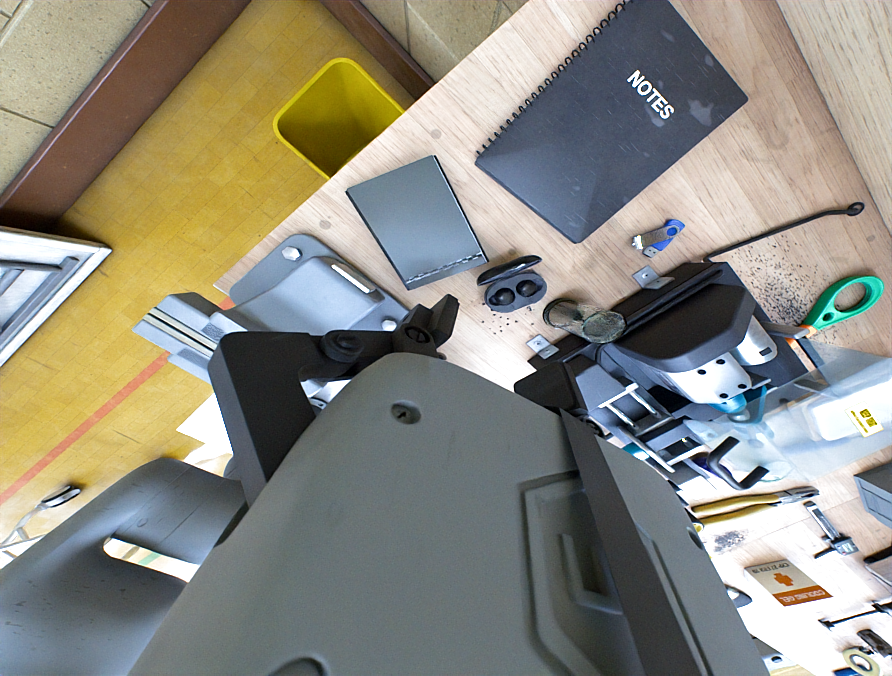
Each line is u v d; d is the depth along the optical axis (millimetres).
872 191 330
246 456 54
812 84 291
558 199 311
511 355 393
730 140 307
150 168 989
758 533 565
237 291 332
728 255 354
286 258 313
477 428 56
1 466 1436
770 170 319
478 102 285
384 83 928
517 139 288
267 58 893
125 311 1170
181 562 1766
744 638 57
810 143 311
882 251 360
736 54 279
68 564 261
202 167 994
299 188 1030
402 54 785
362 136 938
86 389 1296
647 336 303
